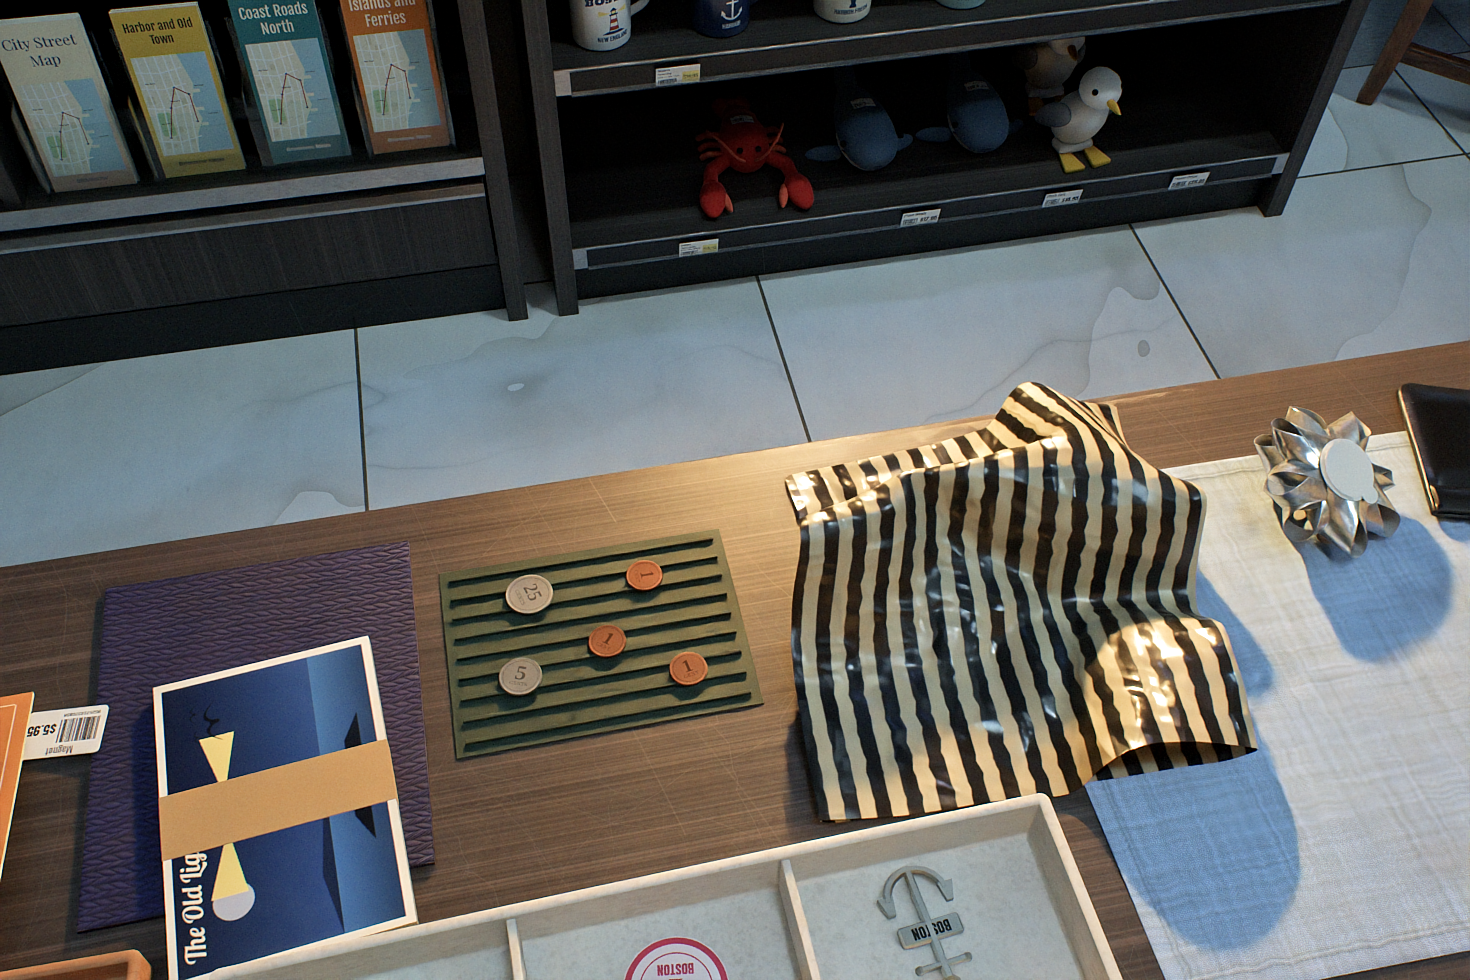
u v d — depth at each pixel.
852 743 0.673
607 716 0.683
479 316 2.133
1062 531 0.710
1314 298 2.172
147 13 1.713
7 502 1.903
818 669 0.691
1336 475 0.732
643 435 1.987
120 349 2.053
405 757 0.668
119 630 0.711
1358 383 0.829
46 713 0.682
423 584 0.734
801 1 1.920
